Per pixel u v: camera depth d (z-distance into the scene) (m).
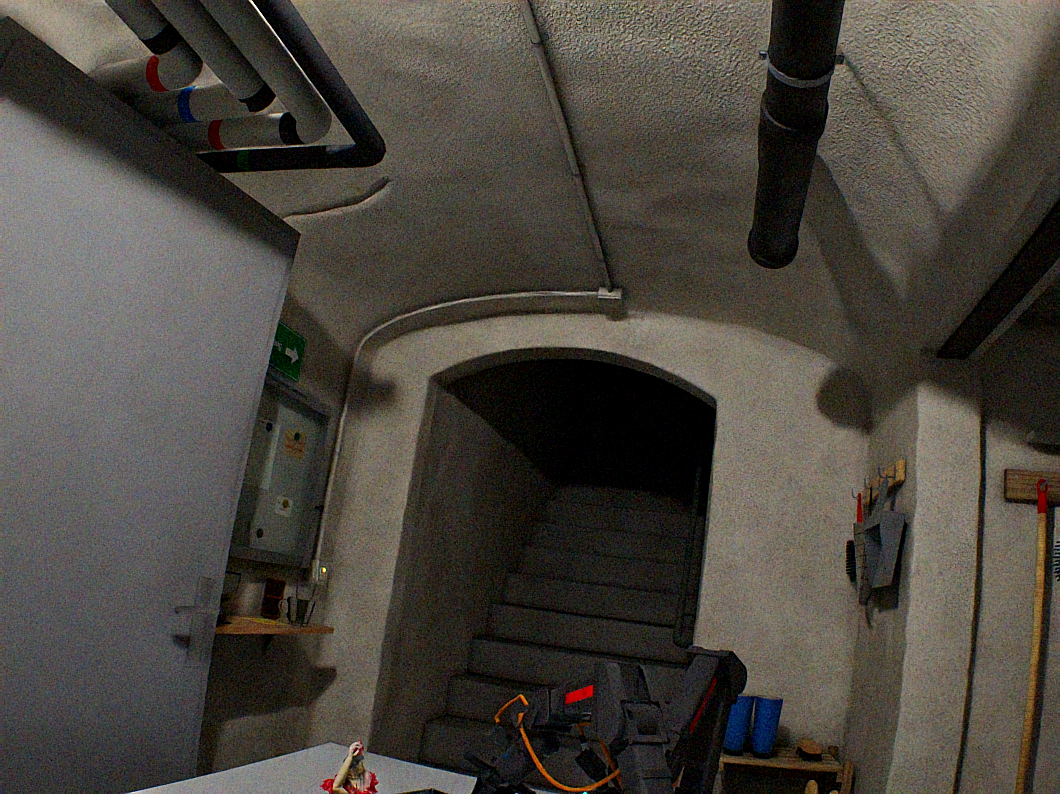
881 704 1.929
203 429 1.633
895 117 1.379
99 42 1.360
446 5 1.428
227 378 1.699
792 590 2.499
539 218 2.281
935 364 1.965
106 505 1.387
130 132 1.395
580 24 1.440
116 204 1.382
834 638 2.417
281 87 1.372
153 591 1.495
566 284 2.743
